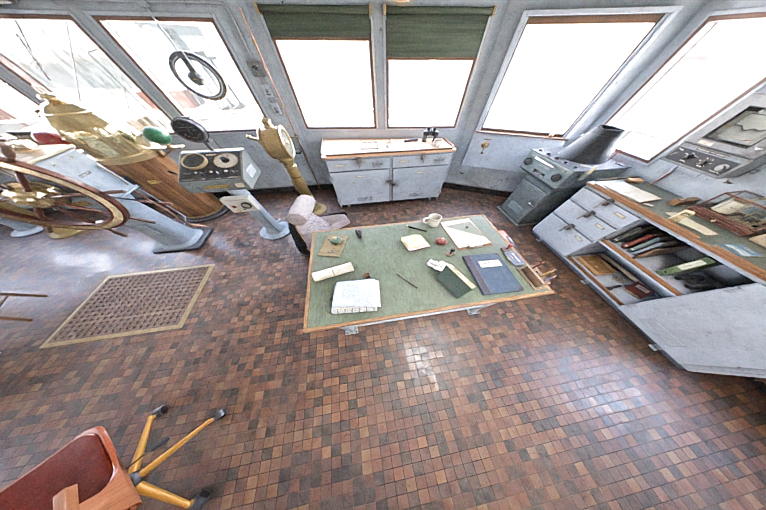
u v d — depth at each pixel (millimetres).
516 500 957
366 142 2207
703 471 1025
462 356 1400
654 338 1394
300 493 970
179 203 2190
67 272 1899
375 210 2632
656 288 1658
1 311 1621
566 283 1834
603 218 1567
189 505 894
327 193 2928
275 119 2059
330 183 2929
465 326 1549
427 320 1582
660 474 1017
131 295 1720
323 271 931
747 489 984
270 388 1265
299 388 1266
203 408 1194
